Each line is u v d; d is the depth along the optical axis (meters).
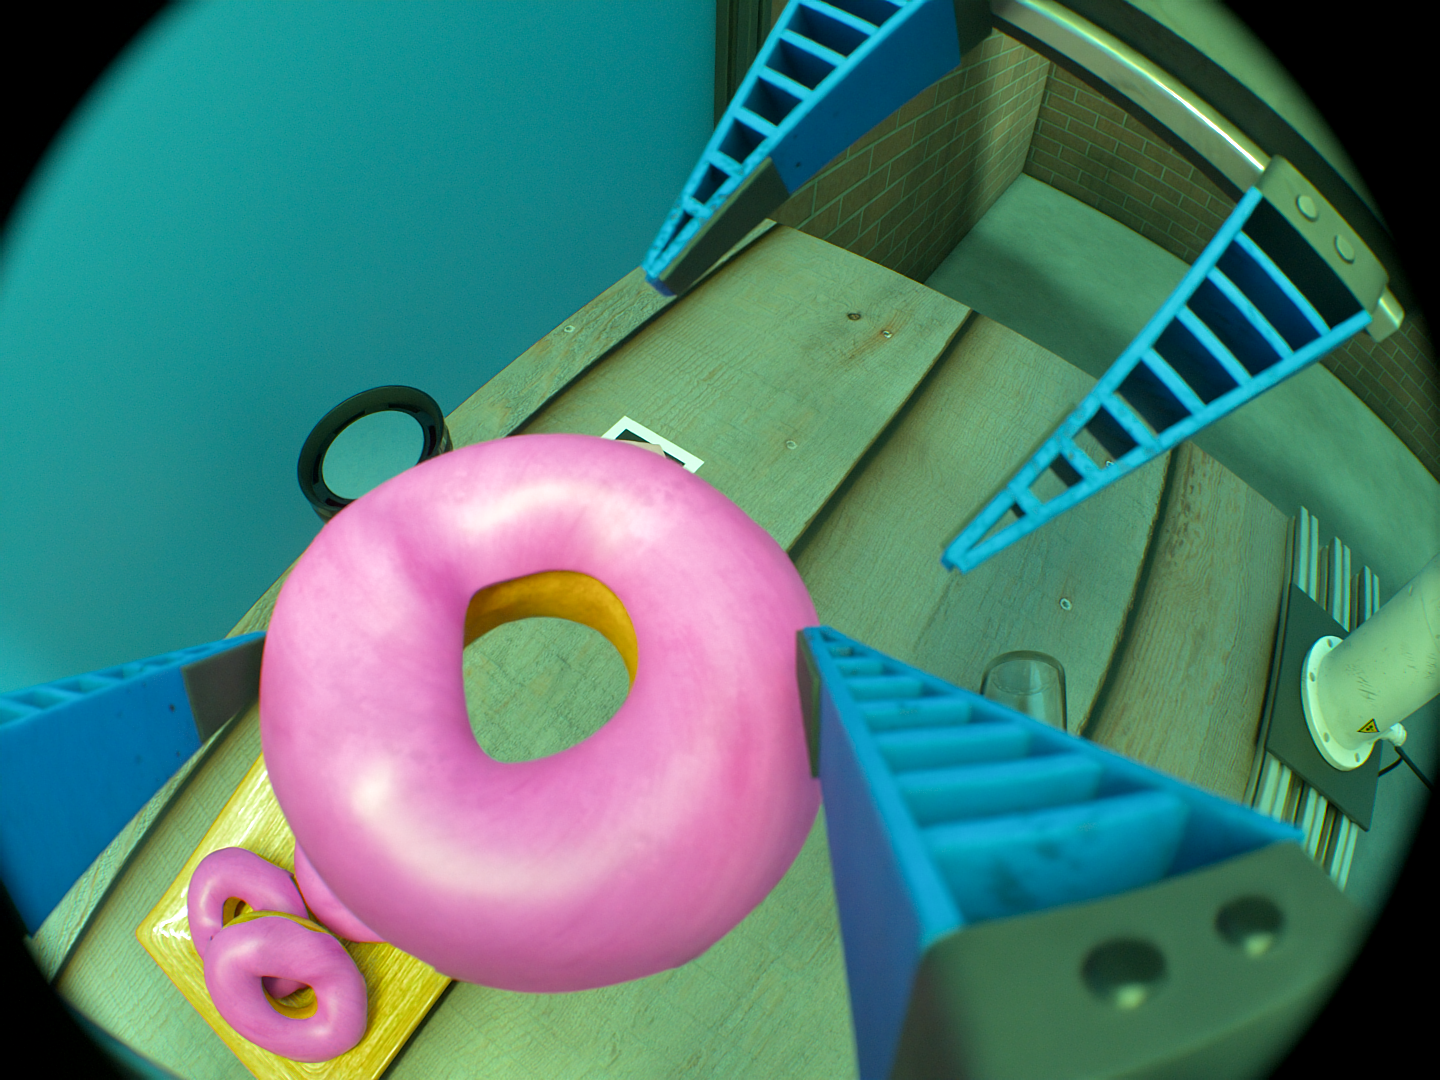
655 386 0.596
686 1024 0.344
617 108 0.518
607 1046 0.335
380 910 0.082
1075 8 0.078
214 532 0.415
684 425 0.573
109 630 0.354
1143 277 2.101
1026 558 0.510
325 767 0.086
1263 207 0.066
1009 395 0.602
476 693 0.452
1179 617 0.481
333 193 0.357
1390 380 1.695
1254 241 0.074
